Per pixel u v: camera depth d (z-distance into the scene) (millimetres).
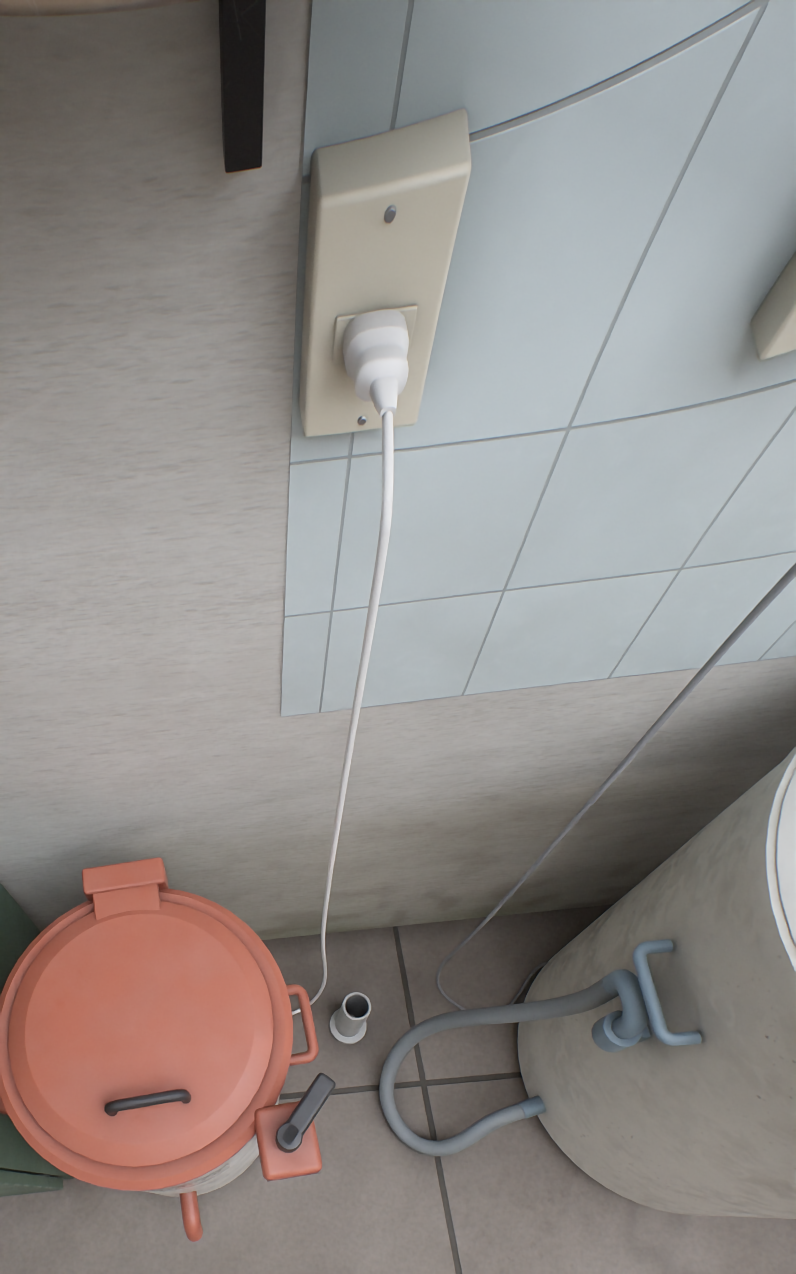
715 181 458
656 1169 1107
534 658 796
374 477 579
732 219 473
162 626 701
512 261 463
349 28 388
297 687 799
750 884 736
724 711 929
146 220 427
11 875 1157
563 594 714
